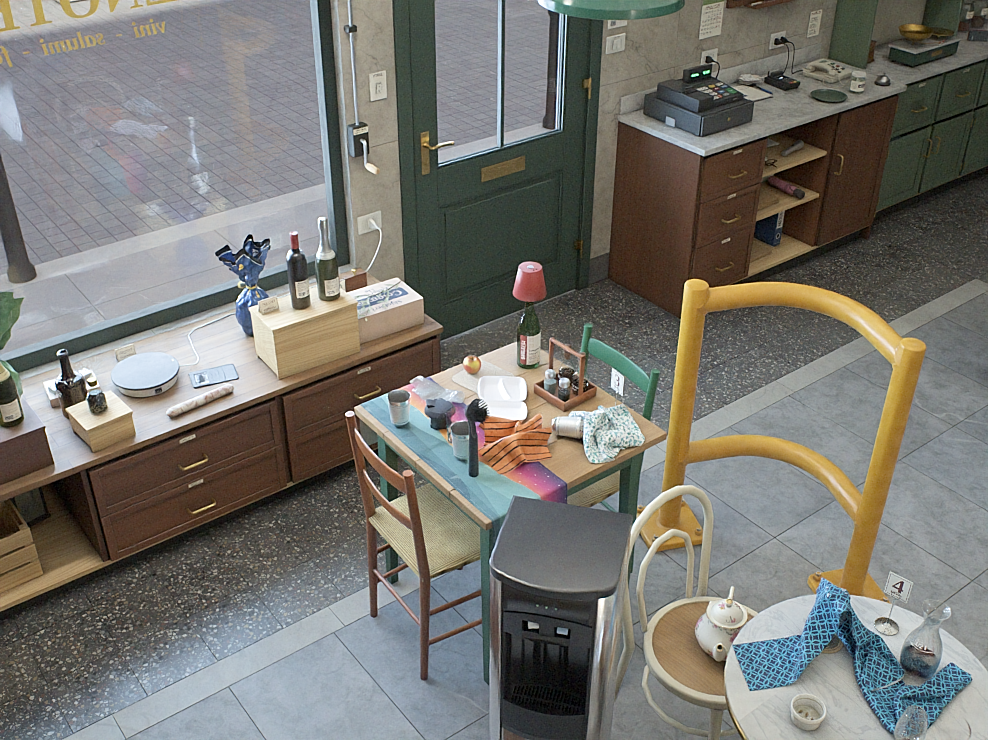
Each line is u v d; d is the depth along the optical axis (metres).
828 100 5.560
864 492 3.611
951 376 5.090
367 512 3.556
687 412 3.845
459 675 3.592
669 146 5.182
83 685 3.551
